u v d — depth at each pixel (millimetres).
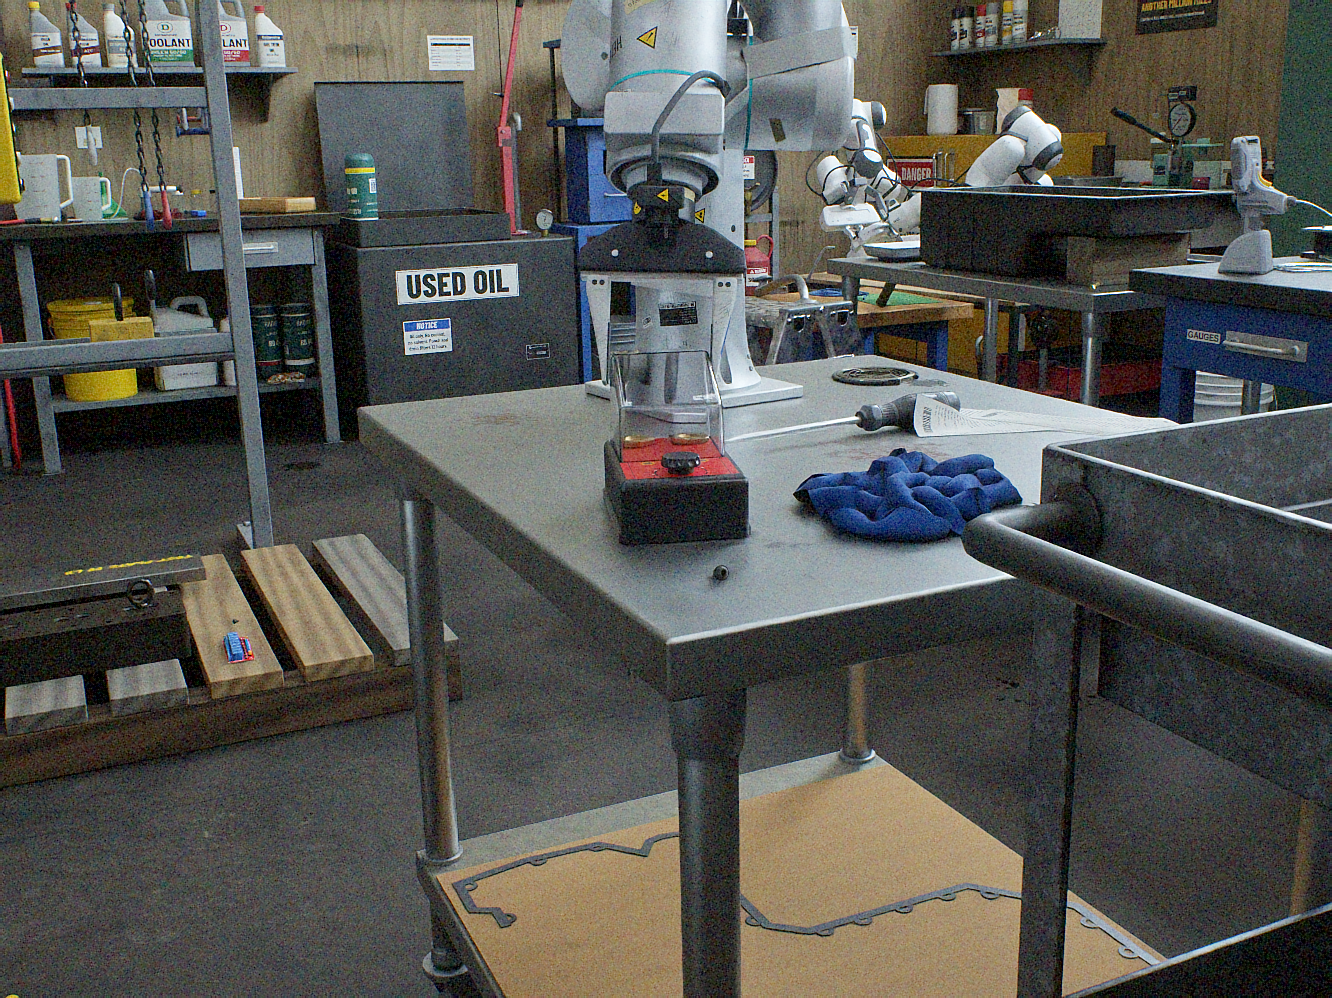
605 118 1079
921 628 896
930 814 1747
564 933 1505
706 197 1470
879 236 4374
